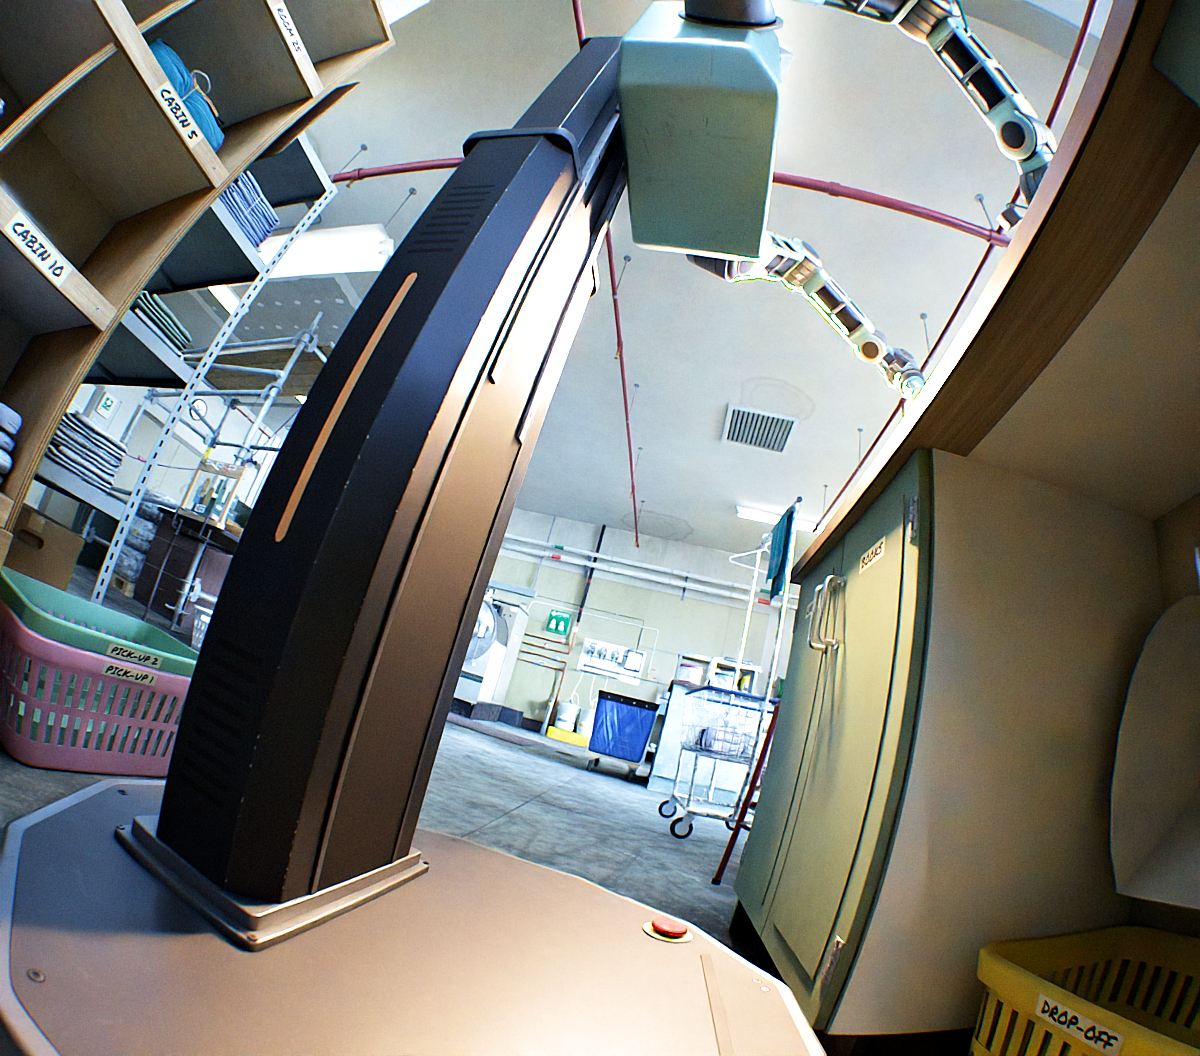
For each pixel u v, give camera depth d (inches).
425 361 12.55
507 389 16.39
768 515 247.29
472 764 104.67
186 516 99.42
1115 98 5.79
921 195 82.53
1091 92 6.41
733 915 38.99
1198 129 4.29
